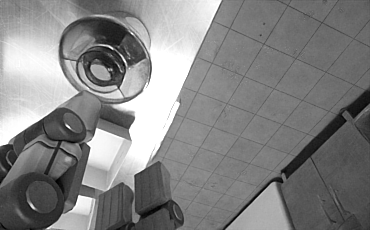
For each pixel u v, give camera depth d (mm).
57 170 73
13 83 382
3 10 317
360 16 1167
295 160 1764
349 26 1195
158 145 578
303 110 1500
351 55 1283
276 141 1658
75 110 99
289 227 1552
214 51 1288
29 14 319
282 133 1615
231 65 1333
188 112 1530
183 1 305
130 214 143
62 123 84
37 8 314
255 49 1276
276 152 1721
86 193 500
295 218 1503
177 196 2056
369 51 1268
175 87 380
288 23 1194
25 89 388
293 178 1634
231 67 1340
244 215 2052
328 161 1410
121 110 409
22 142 85
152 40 336
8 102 404
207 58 1312
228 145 1691
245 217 2029
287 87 1407
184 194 2037
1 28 331
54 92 390
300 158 1751
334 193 1256
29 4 312
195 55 348
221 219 2251
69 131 85
